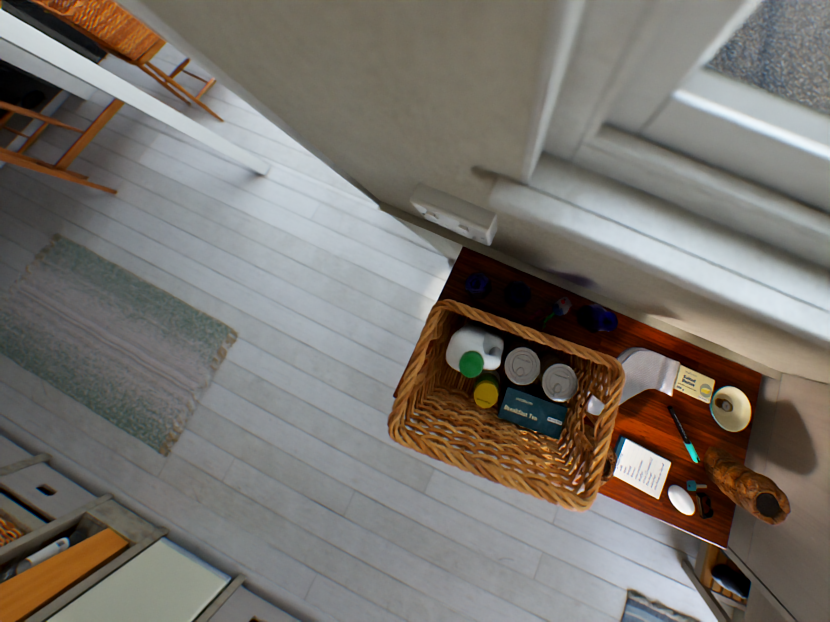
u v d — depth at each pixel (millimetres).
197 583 1015
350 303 1389
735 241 212
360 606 1093
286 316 1366
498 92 131
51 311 1337
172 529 1138
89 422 1228
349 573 1119
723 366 540
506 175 217
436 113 171
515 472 333
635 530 1179
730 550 492
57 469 1178
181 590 979
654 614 1101
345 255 1447
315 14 128
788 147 147
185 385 1272
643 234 213
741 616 1080
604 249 218
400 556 1139
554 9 84
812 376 453
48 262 1395
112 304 1353
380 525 1164
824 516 393
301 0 123
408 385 344
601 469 323
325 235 1470
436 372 491
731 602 1033
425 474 1216
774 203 176
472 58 117
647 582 1133
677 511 479
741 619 1076
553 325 553
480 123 163
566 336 549
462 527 1170
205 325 1339
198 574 1040
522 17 91
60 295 1356
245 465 1205
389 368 1320
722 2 102
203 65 233
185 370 1287
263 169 1522
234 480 1190
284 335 1344
